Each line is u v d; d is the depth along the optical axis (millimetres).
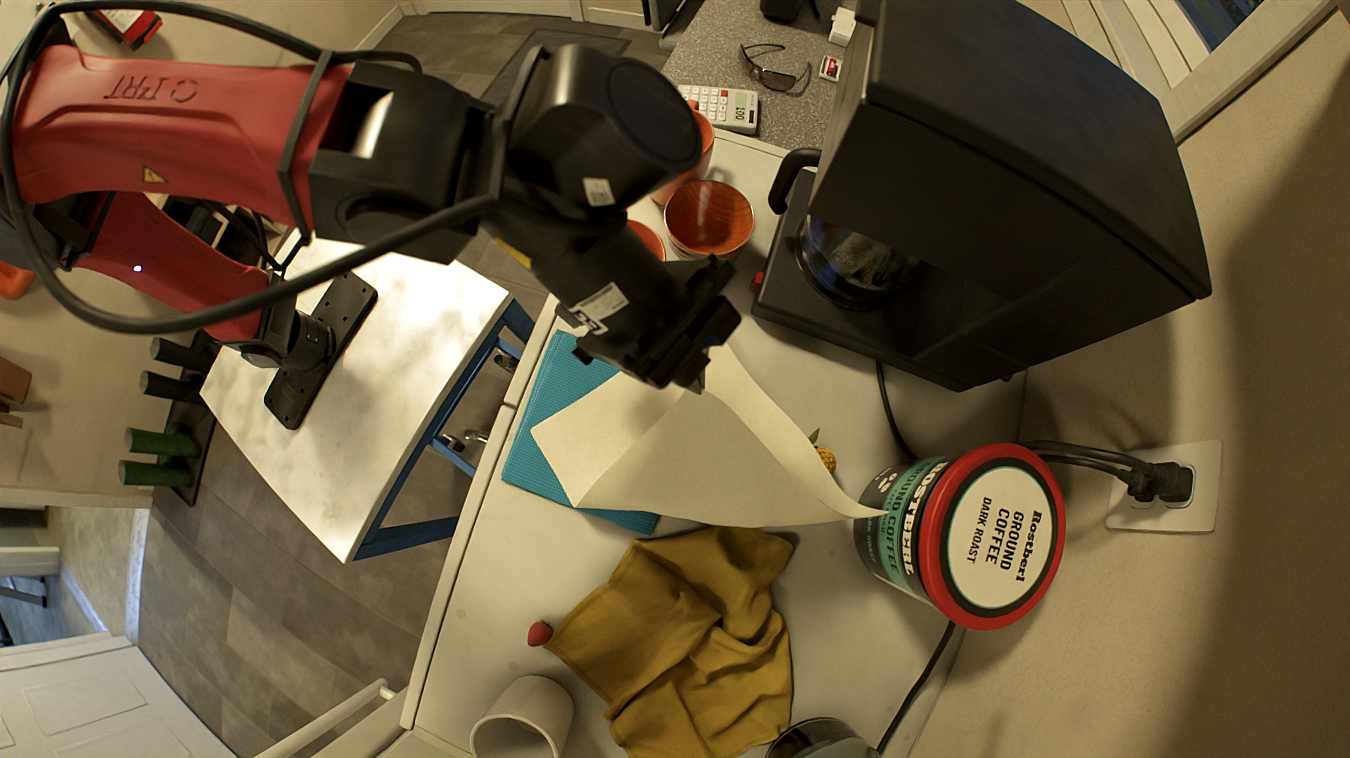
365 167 143
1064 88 167
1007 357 336
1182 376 228
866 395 463
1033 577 272
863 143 200
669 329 230
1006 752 260
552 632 406
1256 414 145
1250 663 90
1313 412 93
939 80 162
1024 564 275
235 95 110
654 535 438
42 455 700
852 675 404
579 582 429
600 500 393
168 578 1230
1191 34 203
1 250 69
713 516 354
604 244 222
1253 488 136
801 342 475
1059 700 239
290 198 139
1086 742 188
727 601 414
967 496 287
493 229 211
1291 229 110
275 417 440
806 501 316
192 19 783
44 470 708
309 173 130
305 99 125
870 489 425
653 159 156
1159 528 213
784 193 390
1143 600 205
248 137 115
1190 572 171
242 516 1300
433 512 1314
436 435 1171
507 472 445
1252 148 137
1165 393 245
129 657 1029
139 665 1046
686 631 387
